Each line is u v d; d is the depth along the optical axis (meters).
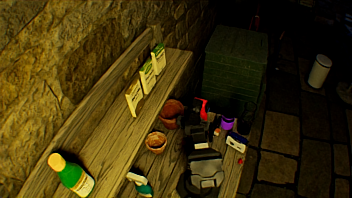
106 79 0.672
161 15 1.049
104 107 0.774
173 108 1.205
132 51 0.785
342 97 2.284
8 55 0.352
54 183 0.559
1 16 0.296
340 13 3.049
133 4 0.781
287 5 3.527
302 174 1.711
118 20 0.735
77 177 0.472
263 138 2.050
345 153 1.768
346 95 2.272
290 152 1.898
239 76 1.823
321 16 3.331
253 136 2.077
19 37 0.369
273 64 2.720
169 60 0.951
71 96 0.589
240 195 1.663
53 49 0.487
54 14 0.452
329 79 2.600
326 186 1.567
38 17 0.405
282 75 2.696
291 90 2.491
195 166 0.569
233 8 3.938
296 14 3.447
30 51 0.407
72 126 0.554
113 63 0.719
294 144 1.955
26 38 0.390
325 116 2.154
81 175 0.487
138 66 0.958
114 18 0.699
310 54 3.037
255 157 1.910
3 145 0.365
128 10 0.762
